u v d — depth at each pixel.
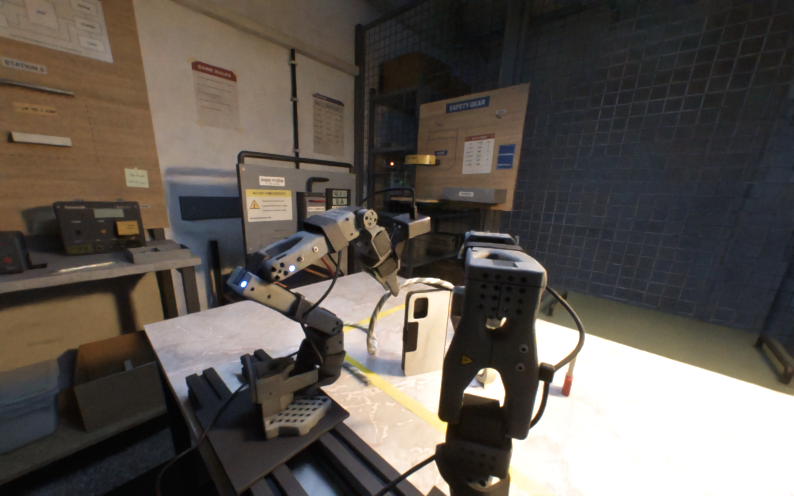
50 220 1.116
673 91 1.986
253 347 0.612
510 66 1.373
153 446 1.185
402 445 0.392
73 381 1.314
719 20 1.803
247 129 1.632
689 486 0.351
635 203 2.217
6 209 1.034
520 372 0.205
